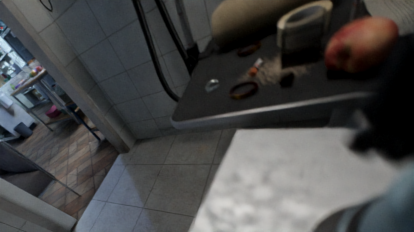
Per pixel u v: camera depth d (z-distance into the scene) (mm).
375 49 309
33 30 1065
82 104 1404
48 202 1937
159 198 1250
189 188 1181
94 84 1408
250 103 452
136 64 1168
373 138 79
